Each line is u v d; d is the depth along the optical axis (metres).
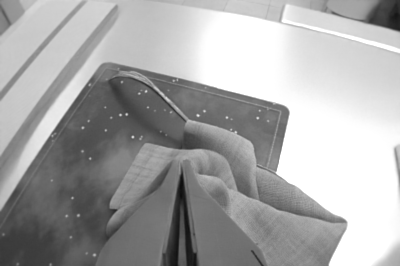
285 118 0.274
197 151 0.166
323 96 0.293
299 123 0.274
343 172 0.245
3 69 0.307
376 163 0.249
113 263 0.082
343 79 0.306
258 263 0.083
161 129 0.268
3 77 0.300
